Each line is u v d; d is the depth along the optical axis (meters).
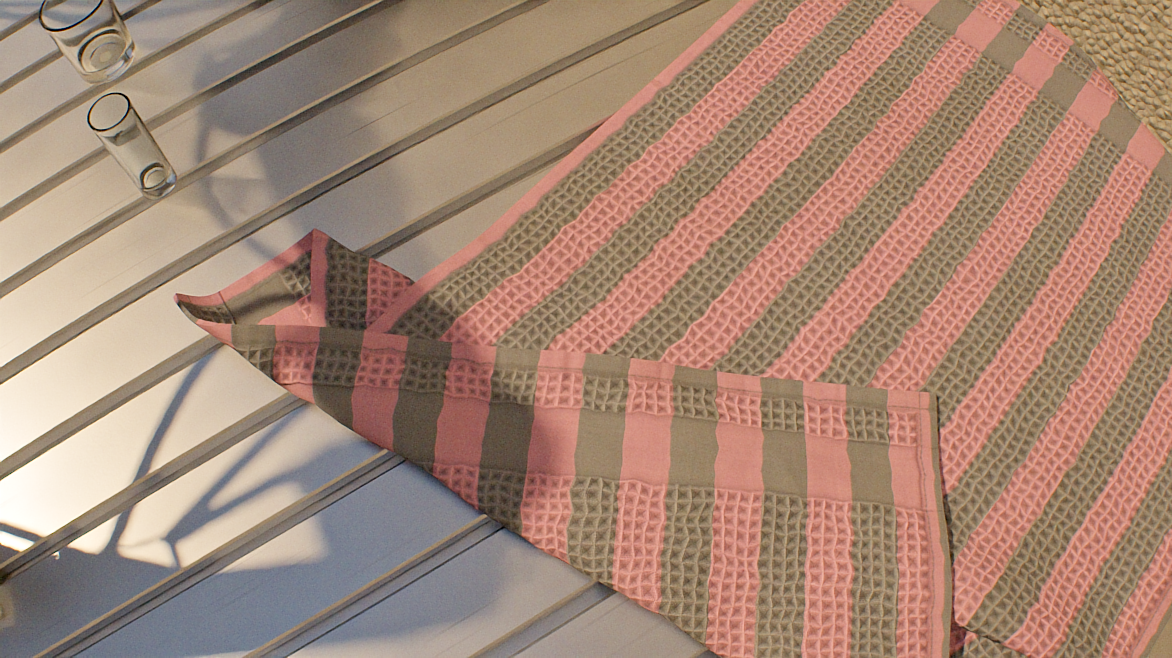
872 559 0.410
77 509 0.437
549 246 0.492
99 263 0.494
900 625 0.399
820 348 0.467
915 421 0.448
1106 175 0.511
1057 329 0.471
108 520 0.435
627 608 0.420
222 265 0.493
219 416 0.458
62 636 0.411
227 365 0.469
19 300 0.486
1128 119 0.527
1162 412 0.451
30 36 0.569
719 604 0.405
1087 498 0.433
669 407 0.441
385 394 0.439
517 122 0.528
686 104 0.529
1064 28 0.665
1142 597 0.412
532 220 0.498
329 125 0.529
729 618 0.403
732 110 0.527
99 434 0.454
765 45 0.547
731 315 0.475
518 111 0.531
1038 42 0.552
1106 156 0.516
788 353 0.466
